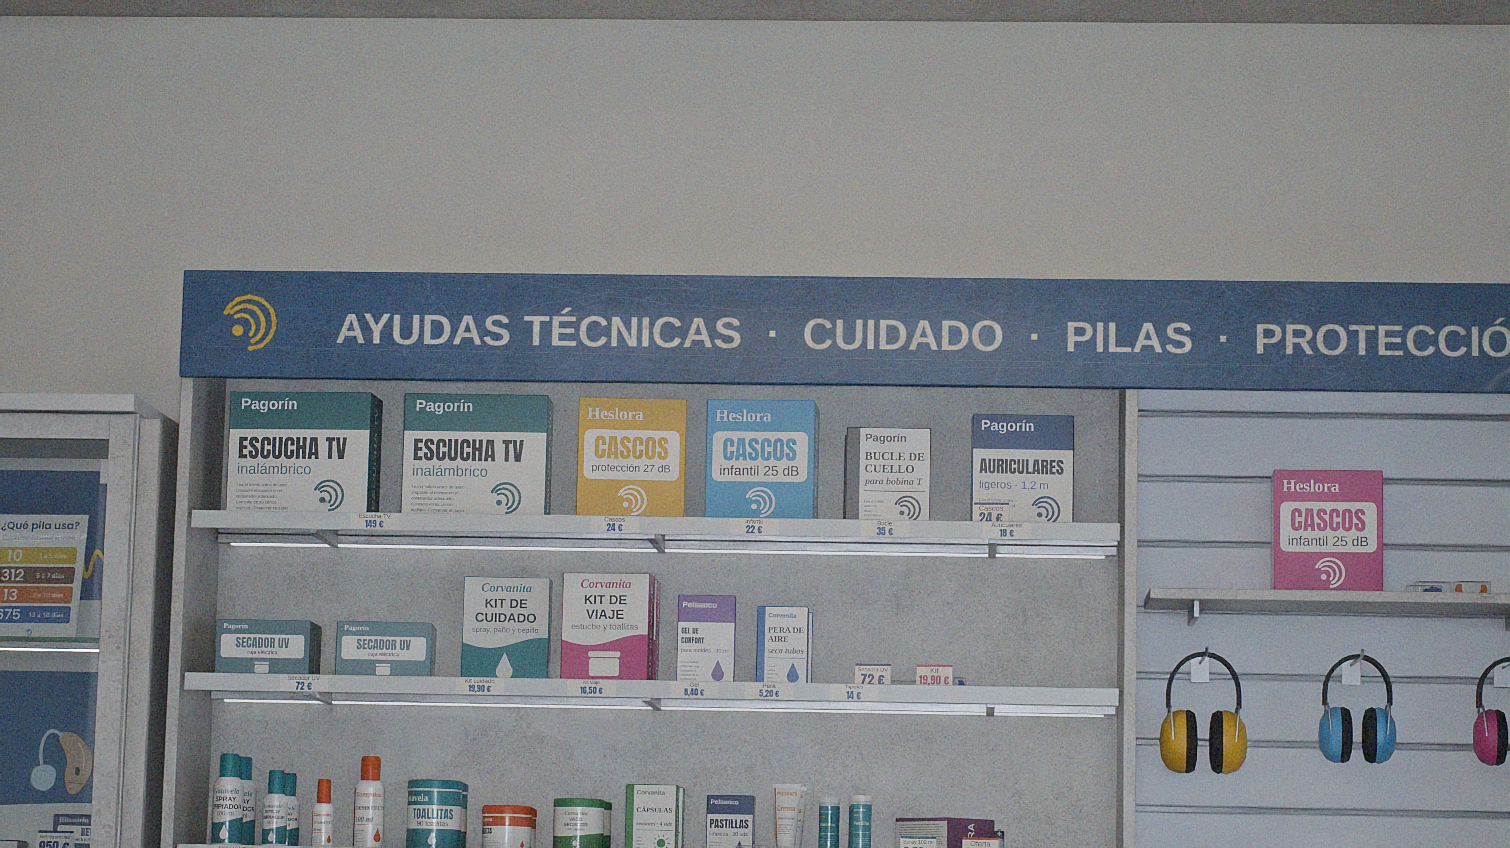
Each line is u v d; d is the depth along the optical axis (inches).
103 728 202.82
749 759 215.79
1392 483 216.41
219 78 225.10
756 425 211.18
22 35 226.25
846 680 216.13
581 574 211.12
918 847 206.74
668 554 217.86
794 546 216.45
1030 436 212.09
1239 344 207.65
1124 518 207.73
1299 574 210.68
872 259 221.03
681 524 208.72
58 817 213.32
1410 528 215.32
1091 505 216.80
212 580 217.65
